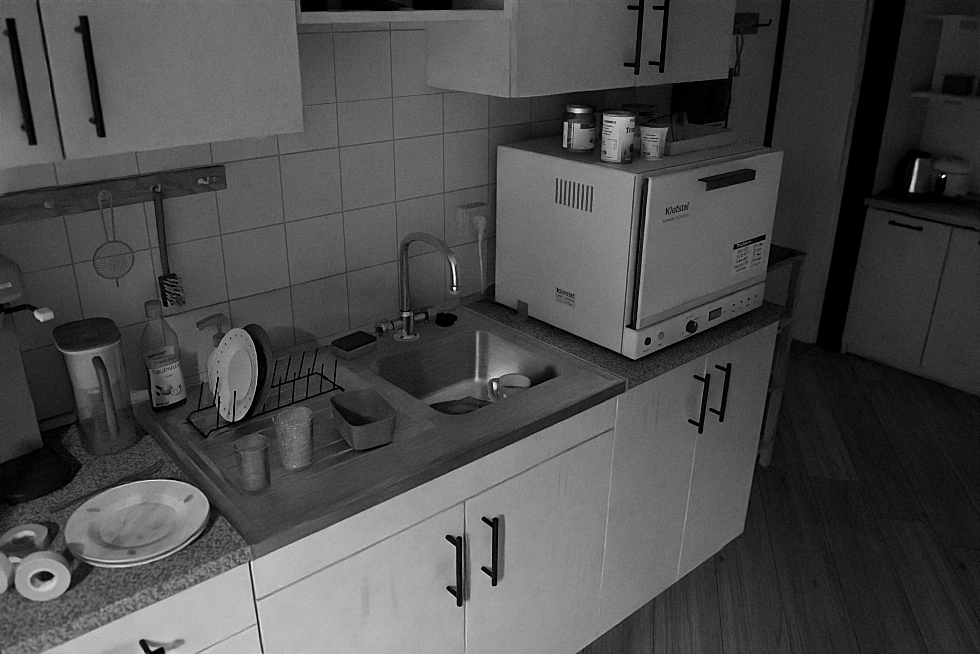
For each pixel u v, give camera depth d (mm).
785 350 2866
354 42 1744
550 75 1733
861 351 4000
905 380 3756
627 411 1863
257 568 1287
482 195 2127
